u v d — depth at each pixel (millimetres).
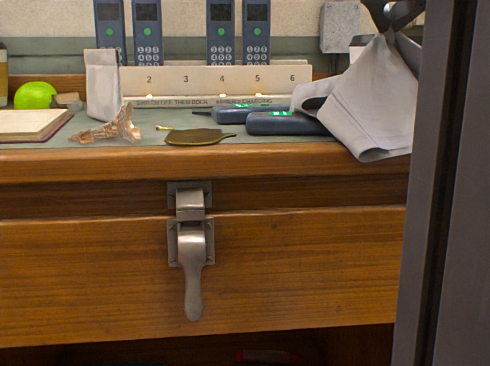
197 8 887
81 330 491
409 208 144
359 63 514
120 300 486
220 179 480
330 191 496
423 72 133
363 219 491
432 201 134
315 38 920
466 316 124
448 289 130
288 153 460
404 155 473
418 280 142
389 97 508
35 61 881
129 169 448
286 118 517
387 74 518
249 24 793
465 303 124
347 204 502
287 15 907
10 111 658
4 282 468
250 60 809
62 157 439
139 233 470
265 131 521
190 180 475
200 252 433
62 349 958
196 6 885
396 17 510
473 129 117
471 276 121
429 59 130
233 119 597
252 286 498
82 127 588
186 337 1000
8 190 461
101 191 471
